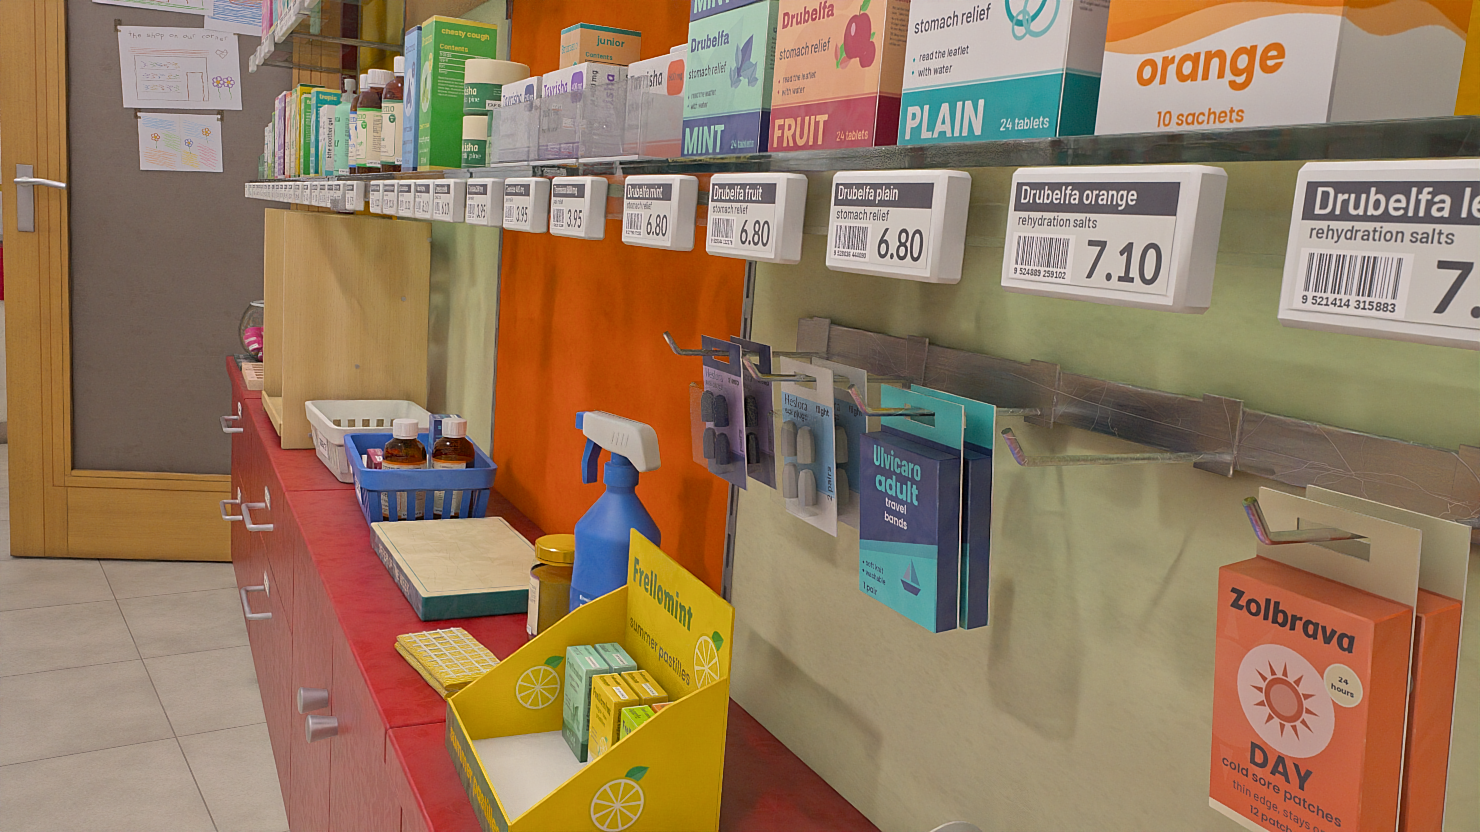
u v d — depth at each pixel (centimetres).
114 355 324.1
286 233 194.0
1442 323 21.5
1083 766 67.3
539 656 96.3
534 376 163.8
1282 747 43.3
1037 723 70.8
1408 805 42.0
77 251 318.1
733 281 107.6
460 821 82.9
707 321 112.7
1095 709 66.4
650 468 106.6
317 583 136.9
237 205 322.7
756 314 103.5
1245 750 44.9
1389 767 41.0
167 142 317.1
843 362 89.0
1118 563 64.8
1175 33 31.4
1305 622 41.6
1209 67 30.4
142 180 317.8
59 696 242.5
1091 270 29.5
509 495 175.5
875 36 44.1
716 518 111.0
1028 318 71.4
